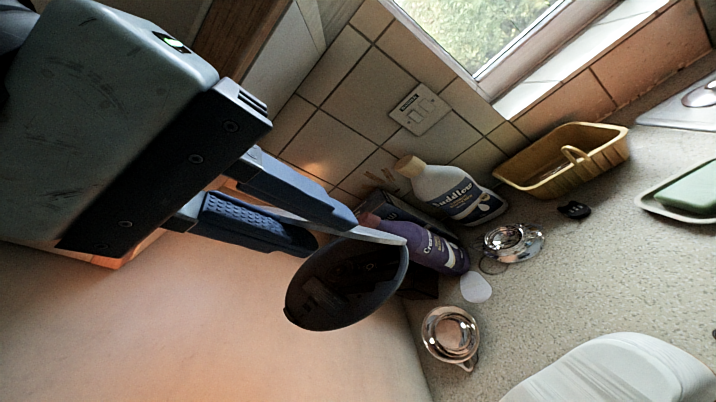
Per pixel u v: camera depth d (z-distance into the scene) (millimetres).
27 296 228
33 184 68
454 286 494
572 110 473
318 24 240
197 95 65
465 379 375
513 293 403
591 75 433
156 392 224
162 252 340
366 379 355
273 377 289
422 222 507
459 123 480
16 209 72
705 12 380
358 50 393
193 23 142
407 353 446
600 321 306
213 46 148
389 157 522
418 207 619
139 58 55
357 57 400
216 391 248
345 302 182
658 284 290
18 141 60
